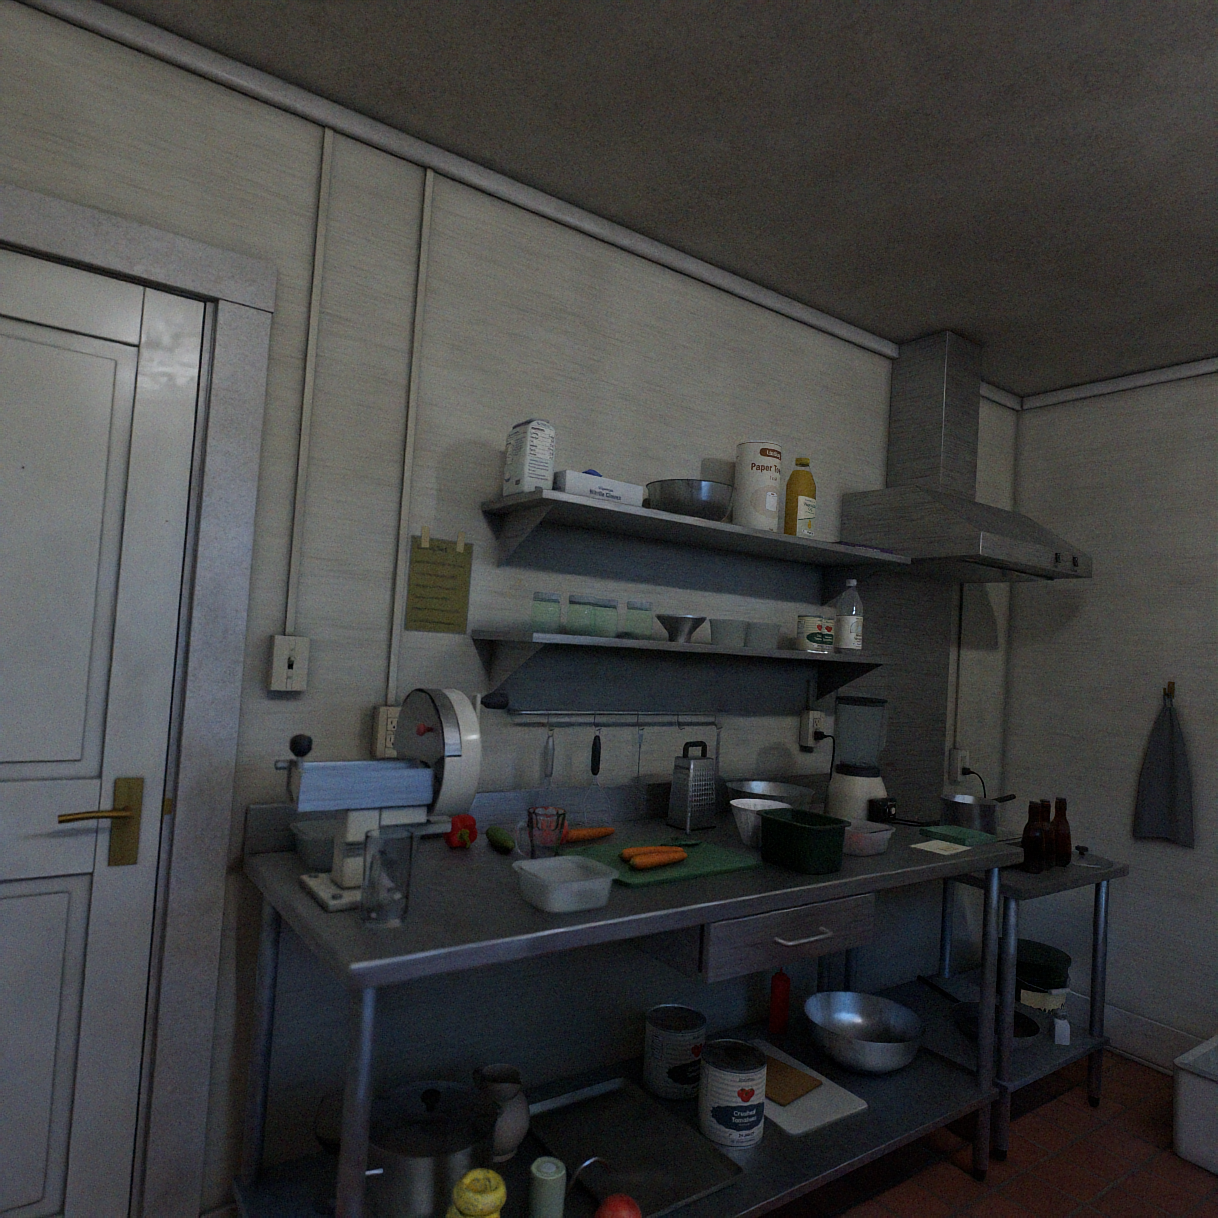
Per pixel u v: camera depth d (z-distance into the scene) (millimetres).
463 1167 1513
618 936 1464
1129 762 3106
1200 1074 2370
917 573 2960
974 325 2826
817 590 2817
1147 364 3076
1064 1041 2597
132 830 1636
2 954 1524
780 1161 1867
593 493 2006
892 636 3043
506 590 2123
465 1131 1553
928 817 3178
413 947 1270
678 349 2455
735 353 2590
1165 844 2989
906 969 3116
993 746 3461
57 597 1571
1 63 1513
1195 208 2045
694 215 2228
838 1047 2245
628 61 1658
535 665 2174
